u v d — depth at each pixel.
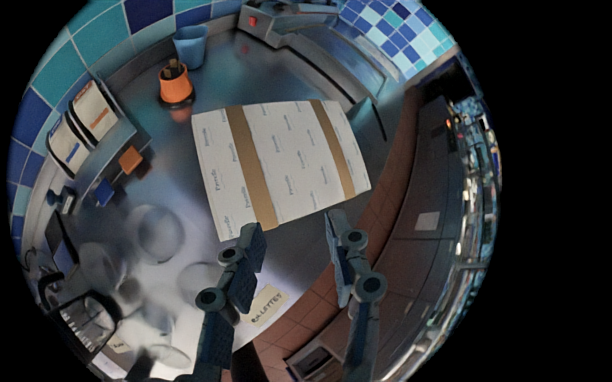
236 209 0.252
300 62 0.378
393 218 1.470
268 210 0.259
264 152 0.274
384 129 0.404
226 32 0.357
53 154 0.127
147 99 0.285
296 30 0.333
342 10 0.525
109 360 0.124
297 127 0.294
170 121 0.289
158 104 0.289
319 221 0.312
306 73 0.373
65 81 0.114
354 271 0.062
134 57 0.232
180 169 0.280
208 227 0.274
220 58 0.333
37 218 0.158
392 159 1.601
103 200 0.212
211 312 0.061
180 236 0.262
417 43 0.329
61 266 0.163
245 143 0.269
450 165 0.884
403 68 0.567
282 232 0.295
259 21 0.302
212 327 0.053
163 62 0.306
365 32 0.569
